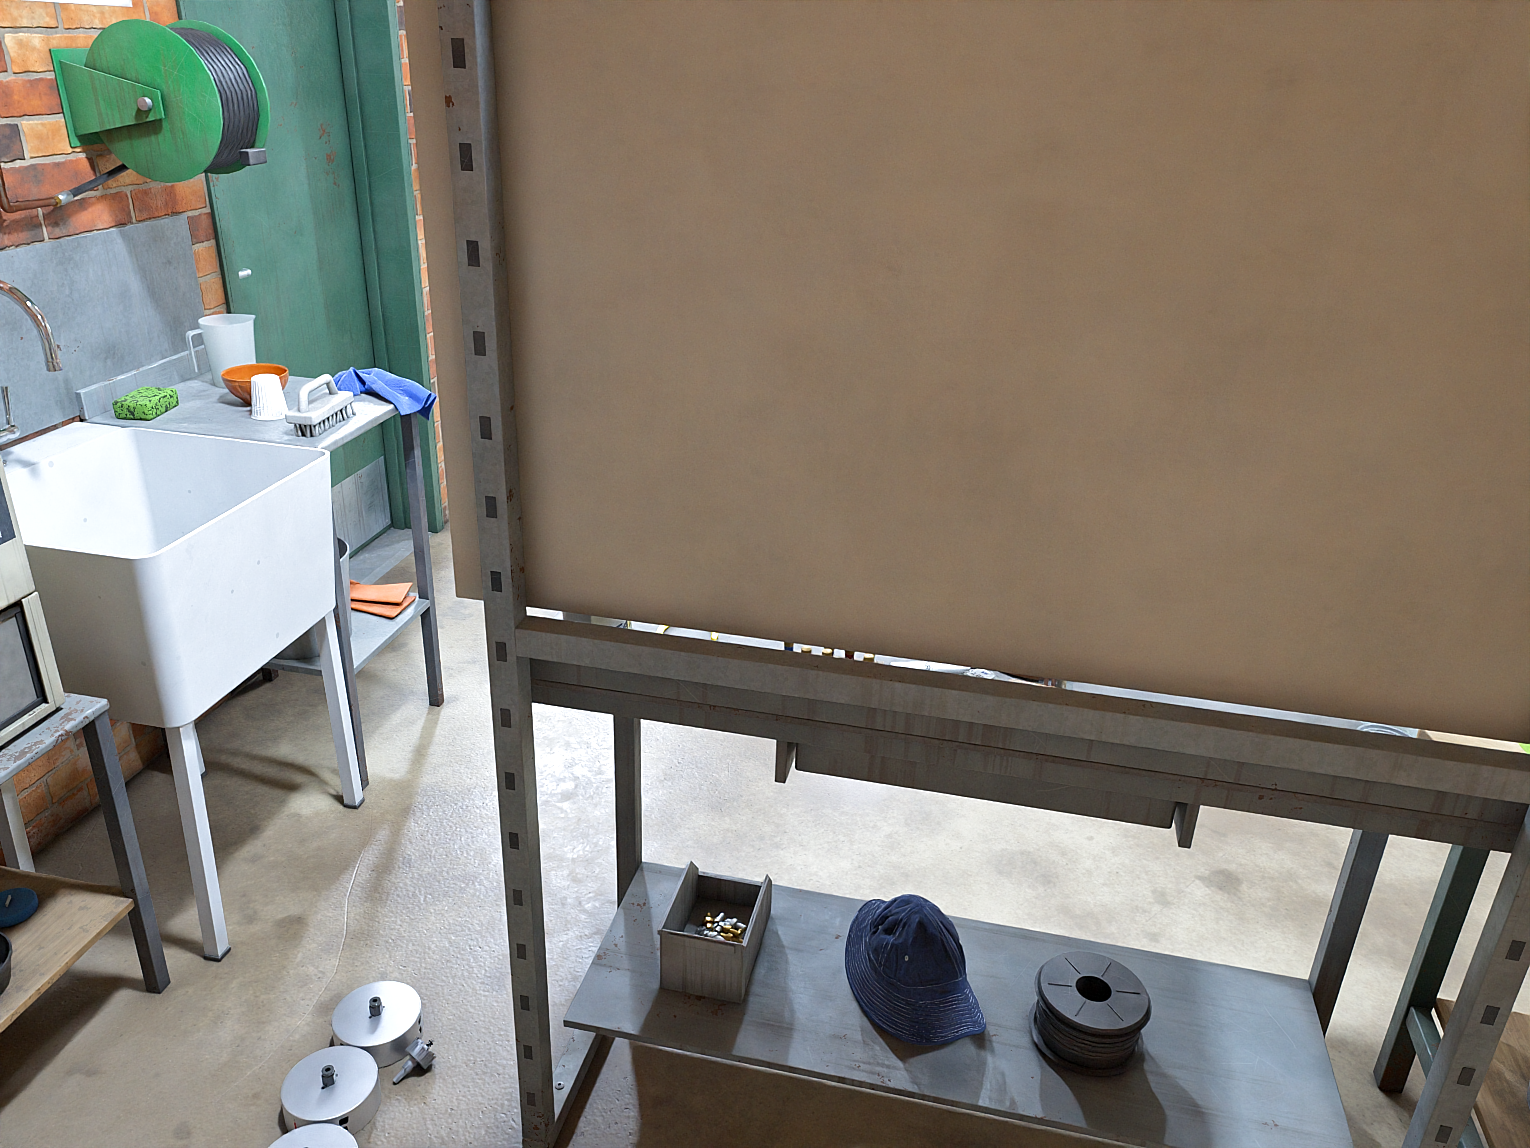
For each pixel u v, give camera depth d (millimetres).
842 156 1211
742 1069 2086
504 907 2441
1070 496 1306
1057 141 1161
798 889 2198
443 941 2347
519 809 1615
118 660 2012
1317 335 1182
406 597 2980
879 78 1173
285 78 3290
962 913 2471
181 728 2081
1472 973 1423
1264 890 2573
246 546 2147
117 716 2077
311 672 2672
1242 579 1302
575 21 1215
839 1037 1882
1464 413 1183
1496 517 1217
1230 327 1197
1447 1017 1966
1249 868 2639
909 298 1255
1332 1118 1778
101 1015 2153
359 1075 1980
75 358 2472
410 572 3870
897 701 1414
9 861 2302
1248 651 1335
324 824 2668
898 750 1536
